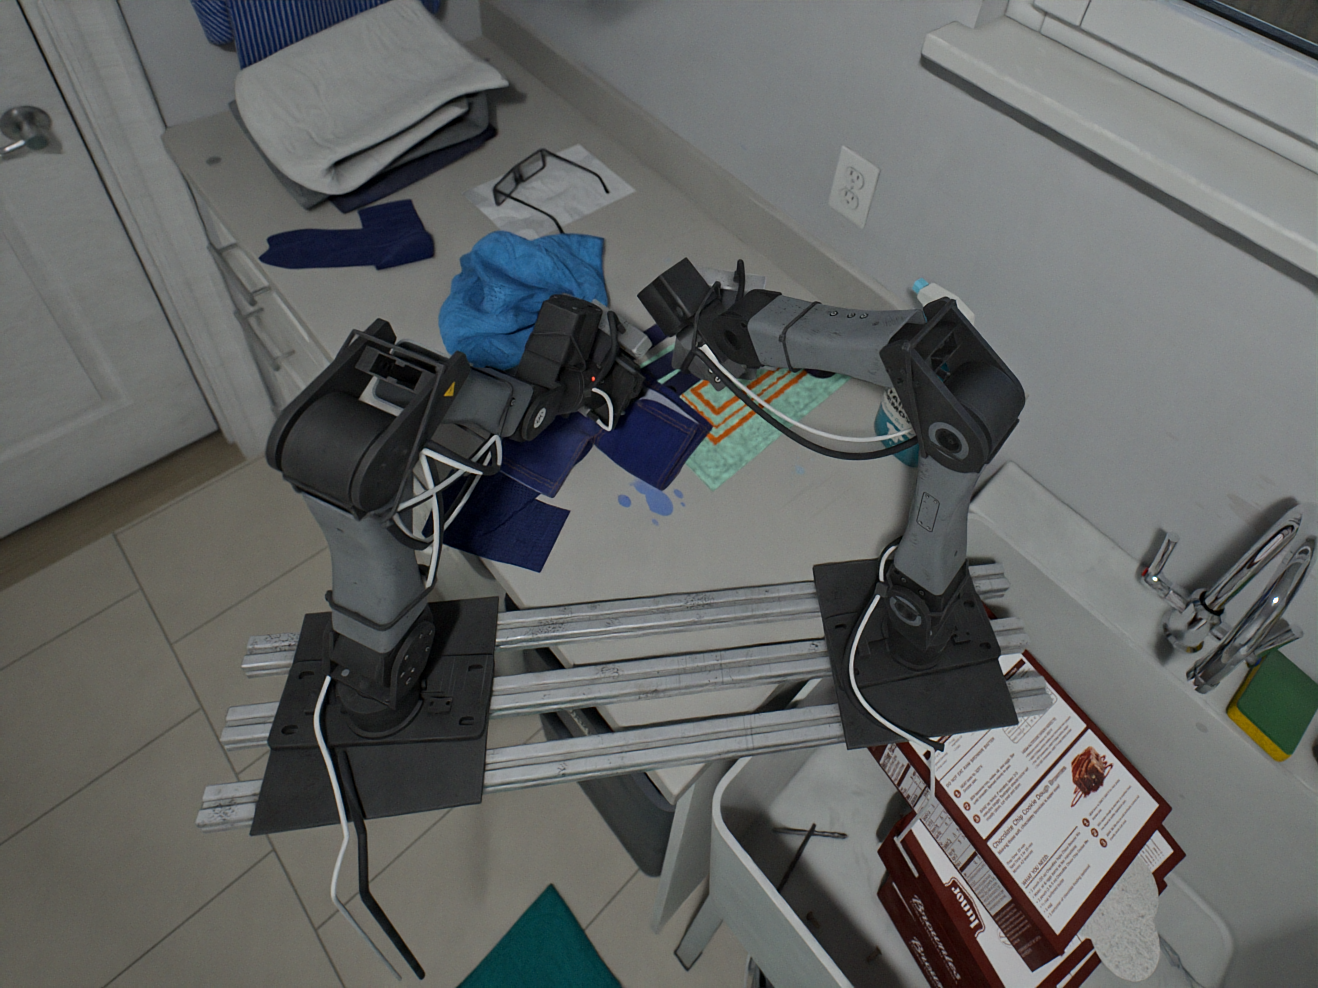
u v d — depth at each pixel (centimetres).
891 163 116.8
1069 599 108.5
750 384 121.6
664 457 107.6
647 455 107.5
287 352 149.2
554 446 108.5
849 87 116.6
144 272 165.8
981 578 102.1
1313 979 90.4
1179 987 103.9
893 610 86.2
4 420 161.9
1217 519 102.7
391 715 77.4
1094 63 97.4
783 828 110.0
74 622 166.2
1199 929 108.7
